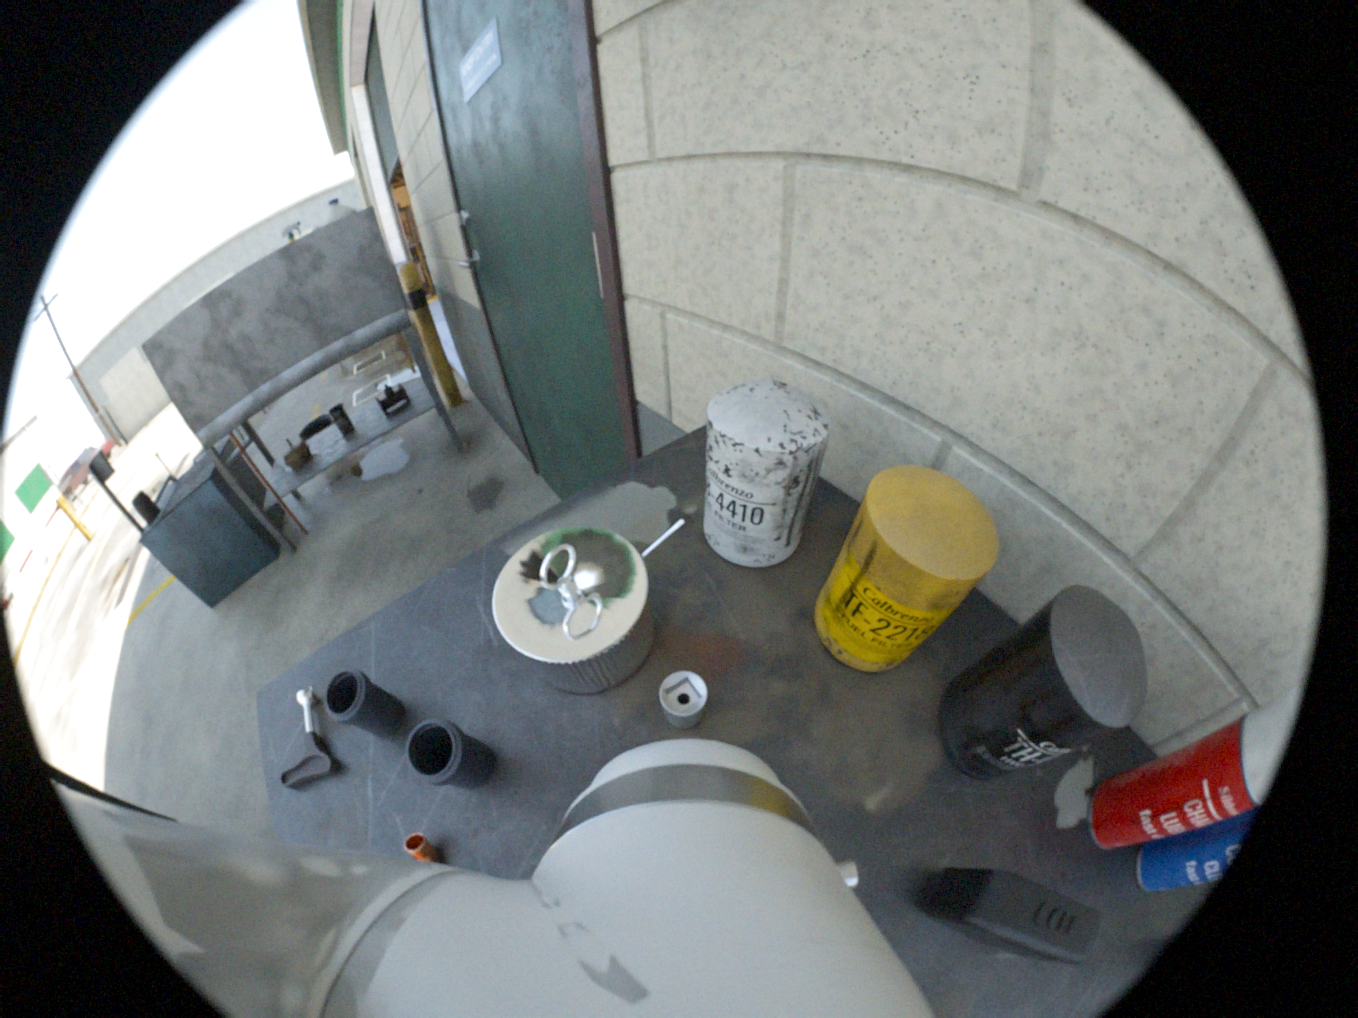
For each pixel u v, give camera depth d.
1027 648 0.160
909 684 0.261
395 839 0.192
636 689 0.282
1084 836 0.131
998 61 0.076
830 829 0.199
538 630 0.243
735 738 0.252
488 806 0.220
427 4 0.360
